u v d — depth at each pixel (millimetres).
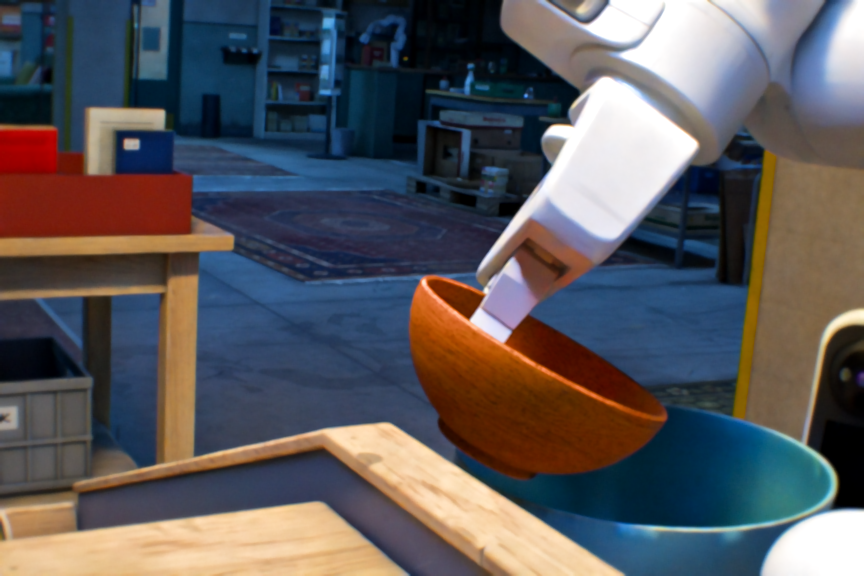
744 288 6318
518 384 455
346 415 3683
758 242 2282
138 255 2206
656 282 6308
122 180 2108
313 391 3910
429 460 314
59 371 2589
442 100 10750
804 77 592
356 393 3923
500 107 10055
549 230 473
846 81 567
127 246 2123
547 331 568
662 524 650
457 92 10539
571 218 467
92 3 7352
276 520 319
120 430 3387
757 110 630
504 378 456
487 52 15014
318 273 5882
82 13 7335
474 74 12394
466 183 8653
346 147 12093
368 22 14124
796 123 609
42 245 2047
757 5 552
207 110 13130
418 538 291
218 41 13268
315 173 10347
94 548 292
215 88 13366
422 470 306
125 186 2113
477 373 461
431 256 6591
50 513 612
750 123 643
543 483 648
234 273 5754
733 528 483
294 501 358
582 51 566
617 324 5229
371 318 5013
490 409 464
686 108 546
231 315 4887
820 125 594
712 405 4056
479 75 12426
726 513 632
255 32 13460
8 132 2007
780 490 606
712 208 7119
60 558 285
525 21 579
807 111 597
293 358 4297
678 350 4828
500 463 495
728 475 635
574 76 598
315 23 13780
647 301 5784
